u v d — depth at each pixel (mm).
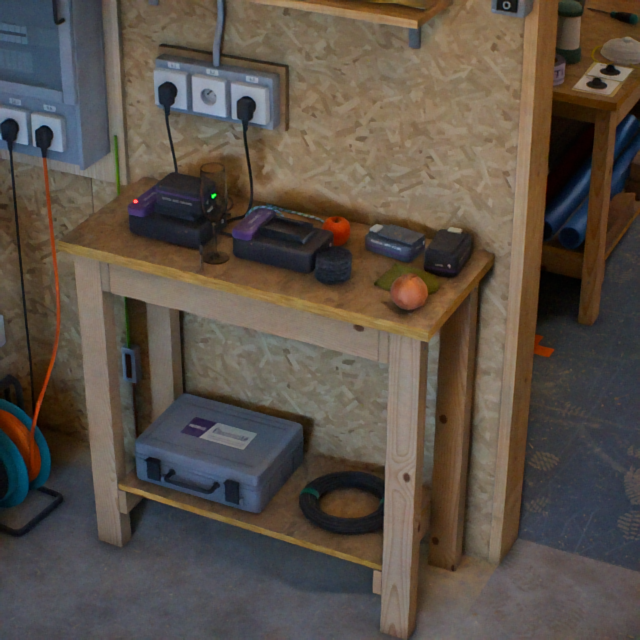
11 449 3975
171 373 4047
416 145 3498
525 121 3342
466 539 3950
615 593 3834
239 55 3601
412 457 3444
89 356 3754
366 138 3549
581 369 4706
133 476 3937
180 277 3482
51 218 3889
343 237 3535
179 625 3762
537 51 3260
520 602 3816
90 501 4184
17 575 3922
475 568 3929
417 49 3386
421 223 3586
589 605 3799
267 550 4004
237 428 3918
